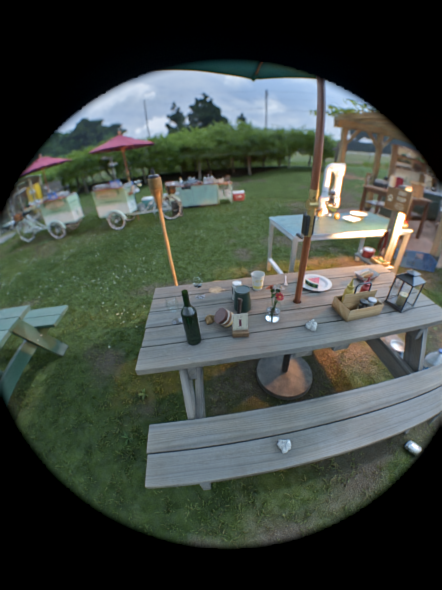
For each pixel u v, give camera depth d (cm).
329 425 96.5
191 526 96.1
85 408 155.7
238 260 362.5
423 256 330.4
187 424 101.3
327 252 373.4
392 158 497.7
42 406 154.9
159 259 383.5
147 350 103.6
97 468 120.2
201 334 110.9
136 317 248.2
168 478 81.8
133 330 229.8
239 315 101.9
